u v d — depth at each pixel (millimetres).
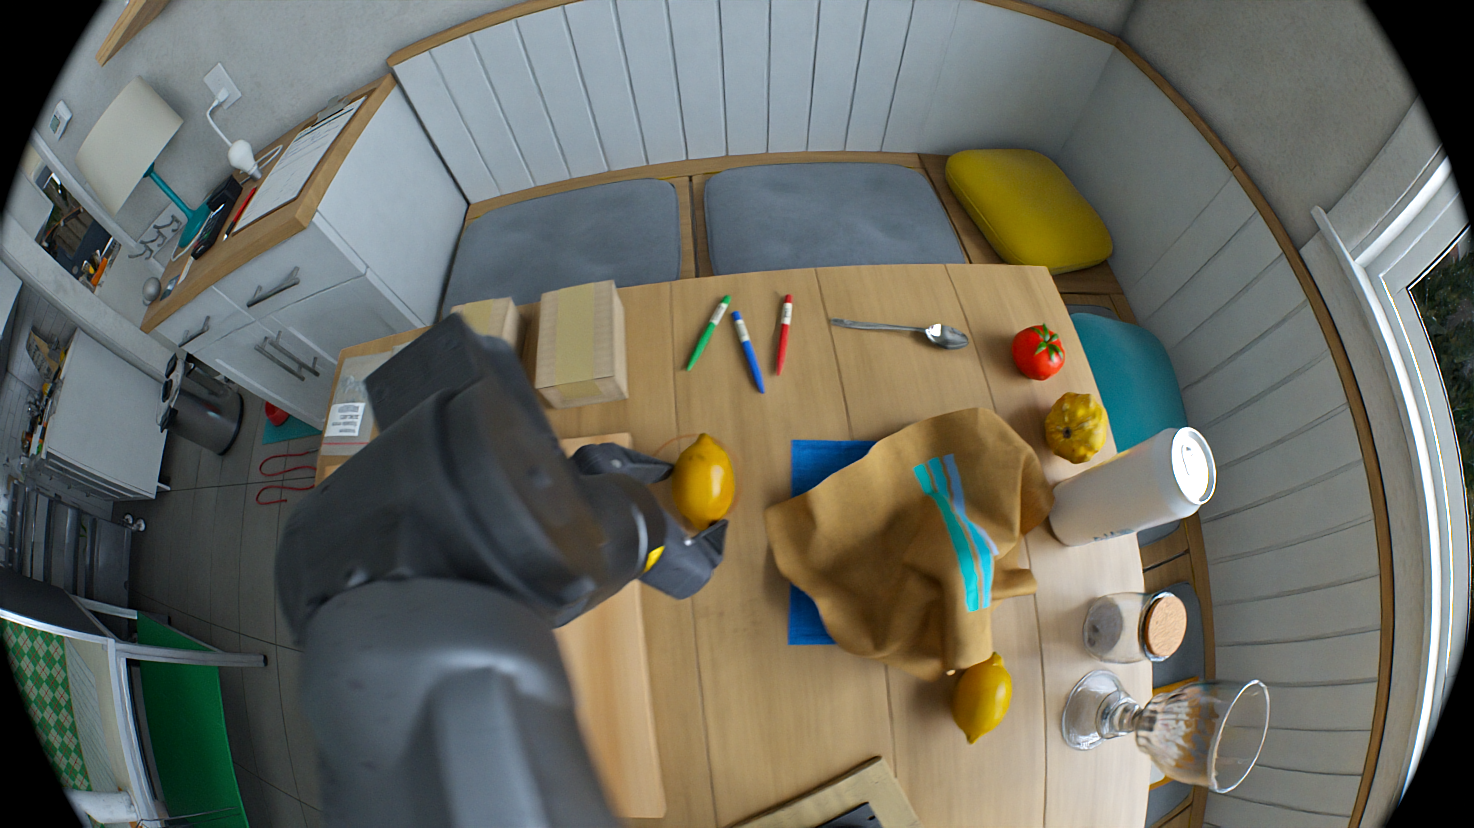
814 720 327
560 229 844
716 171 934
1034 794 283
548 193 942
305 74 479
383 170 629
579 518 119
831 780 308
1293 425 390
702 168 943
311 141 509
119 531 890
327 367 840
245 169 466
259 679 933
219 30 251
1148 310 746
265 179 494
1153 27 439
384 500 72
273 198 457
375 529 68
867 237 810
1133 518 262
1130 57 530
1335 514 286
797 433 411
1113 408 586
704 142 913
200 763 572
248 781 757
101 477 703
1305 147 233
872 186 872
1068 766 288
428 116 691
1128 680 310
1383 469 188
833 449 403
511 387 172
